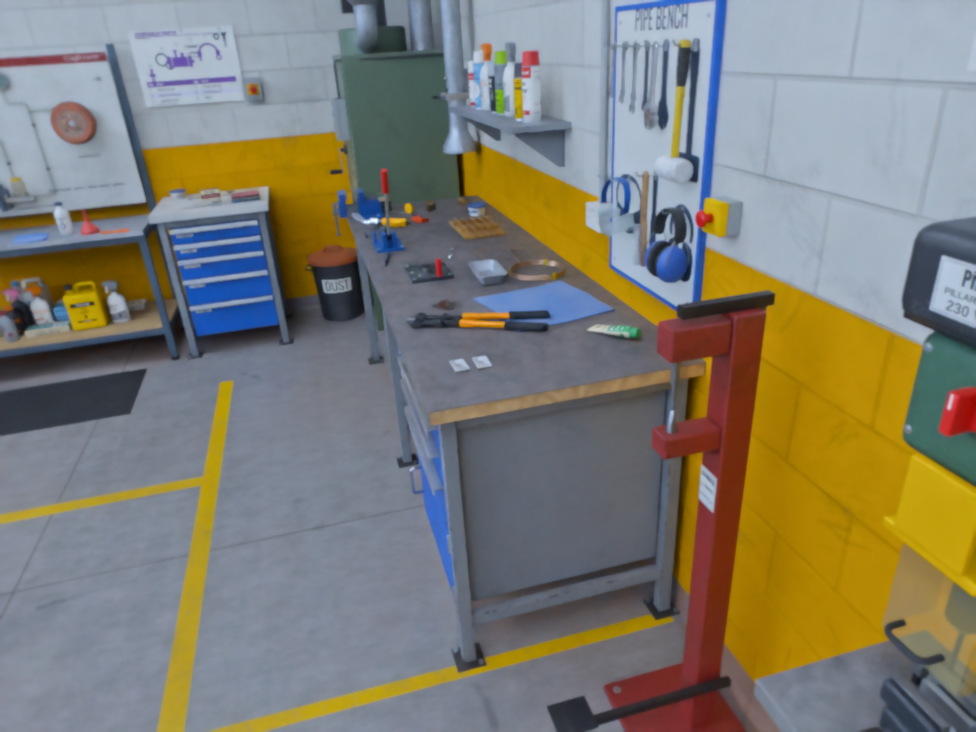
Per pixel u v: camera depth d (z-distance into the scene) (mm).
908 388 1183
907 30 1071
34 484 3105
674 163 1654
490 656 2094
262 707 1978
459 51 3412
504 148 3246
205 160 4418
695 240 1729
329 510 2802
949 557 650
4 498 3018
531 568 2041
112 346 4557
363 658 2115
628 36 1888
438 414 1661
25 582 2518
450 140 3579
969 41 978
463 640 2030
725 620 1659
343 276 4593
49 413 3718
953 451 642
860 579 1378
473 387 1753
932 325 631
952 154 1032
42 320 4256
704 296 1765
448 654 2110
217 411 3638
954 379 628
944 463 655
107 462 3239
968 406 599
